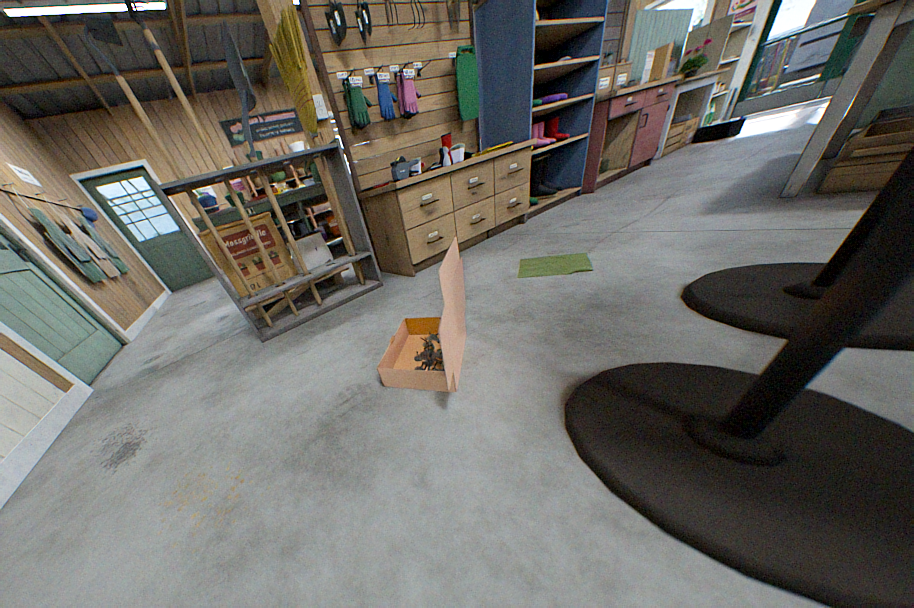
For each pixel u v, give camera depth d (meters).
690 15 3.105
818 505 0.362
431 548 0.474
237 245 1.678
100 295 2.423
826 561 0.320
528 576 0.408
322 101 1.432
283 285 1.510
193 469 0.810
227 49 1.112
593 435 0.533
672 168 2.416
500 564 0.429
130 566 0.600
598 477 0.493
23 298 1.654
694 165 2.291
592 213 1.904
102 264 2.744
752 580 0.343
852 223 0.942
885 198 0.544
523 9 1.533
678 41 3.180
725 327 0.707
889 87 1.762
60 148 3.476
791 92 3.657
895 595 0.286
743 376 0.548
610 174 2.466
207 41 3.334
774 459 0.414
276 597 0.475
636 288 0.972
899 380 0.486
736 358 0.620
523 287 1.224
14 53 2.654
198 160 4.217
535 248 1.614
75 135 3.493
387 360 0.917
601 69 2.027
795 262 0.804
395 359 0.988
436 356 0.939
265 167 1.279
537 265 1.385
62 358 1.641
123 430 1.124
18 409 1.158
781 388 0.367
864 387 0.493
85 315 2.128
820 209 1.087
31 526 0.792
